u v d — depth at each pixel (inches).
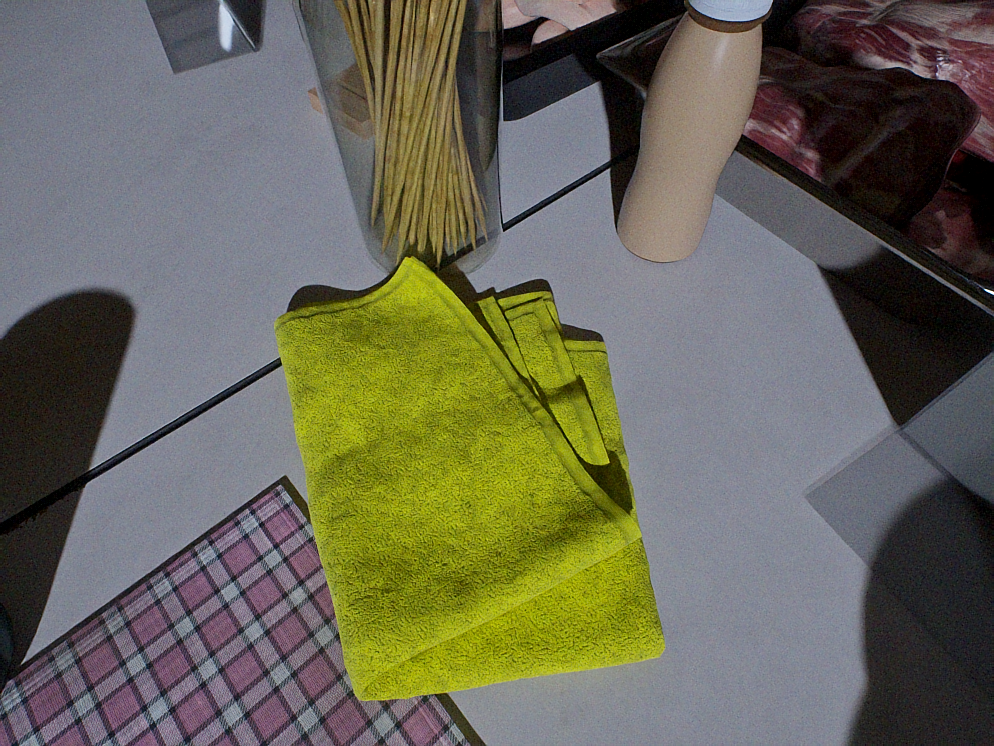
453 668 10.62
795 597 11.62
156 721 10.40
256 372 14.55
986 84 16.90
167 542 12.27
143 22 23.44
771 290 15.85
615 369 14.52
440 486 12.08
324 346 13.90
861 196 14.74
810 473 13.03
